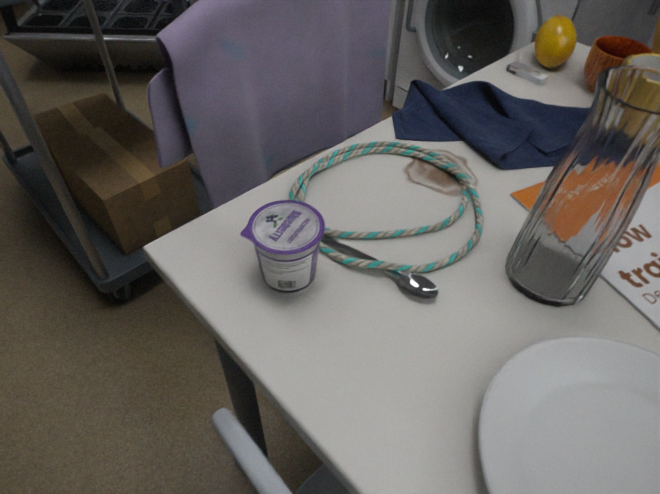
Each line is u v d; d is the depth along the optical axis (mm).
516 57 808
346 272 486
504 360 424
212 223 528
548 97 724
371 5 928
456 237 523
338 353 424
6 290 1379
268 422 1140
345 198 561
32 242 1504
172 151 822
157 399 1171
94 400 1166
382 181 583
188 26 700
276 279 446
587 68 718
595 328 448
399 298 466
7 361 1230
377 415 387
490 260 502
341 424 382
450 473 359
